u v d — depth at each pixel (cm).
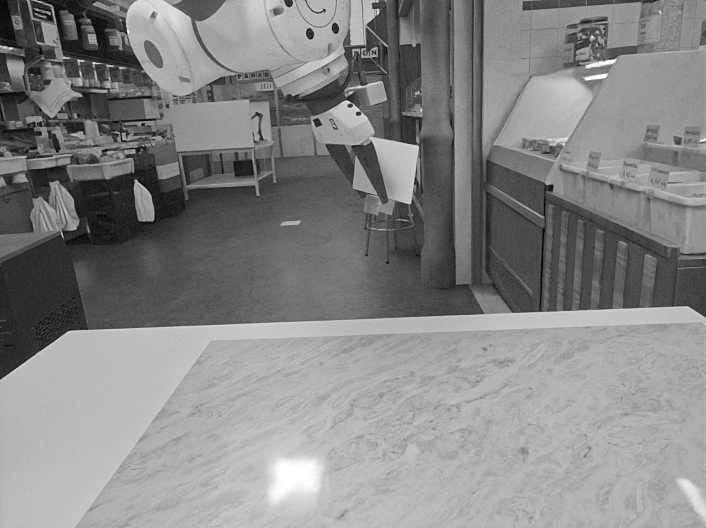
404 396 77.5
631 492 56.0
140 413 77.8
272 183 904.8
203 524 55.4
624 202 150.1
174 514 57.1
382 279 353.9
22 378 91.3
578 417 69.7
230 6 42.7
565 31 288.9
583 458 61.7
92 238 511.4
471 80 297.8
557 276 195.6
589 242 164.7
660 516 52.6
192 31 49.9
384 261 395.6
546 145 253.9
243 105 717.3
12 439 73.2
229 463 64.9
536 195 215.7
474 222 320.5
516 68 295.3
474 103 296.0
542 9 286.0
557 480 58.4
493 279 303.5
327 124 69.2
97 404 81.1
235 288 355.0
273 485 60.6
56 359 98.0
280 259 419.8
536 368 83.1
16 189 461.5
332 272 376.7
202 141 733.1
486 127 305.1
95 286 379.9
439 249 322.6
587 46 254.5
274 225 553.1
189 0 41.7
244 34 45.2
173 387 84.8
